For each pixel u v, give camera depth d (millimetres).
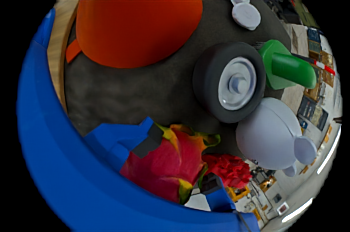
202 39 79
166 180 51
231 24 74
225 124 134
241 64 58
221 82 61
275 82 76
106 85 78
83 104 78
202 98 60
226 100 68
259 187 2711
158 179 50
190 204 2280
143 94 91
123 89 84
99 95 80
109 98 84
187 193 52
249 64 55
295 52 1021
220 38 80
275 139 59
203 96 57
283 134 54
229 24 73
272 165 59
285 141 51
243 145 91
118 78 79
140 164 55
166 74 88
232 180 112
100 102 83
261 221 999
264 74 56
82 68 63
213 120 124
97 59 51
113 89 82
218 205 55
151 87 90
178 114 109
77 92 70
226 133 143
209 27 74
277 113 65
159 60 78
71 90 67
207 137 101
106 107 87
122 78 80
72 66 57
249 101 69
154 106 99
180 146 71
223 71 54
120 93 85
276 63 60
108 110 89
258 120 78
